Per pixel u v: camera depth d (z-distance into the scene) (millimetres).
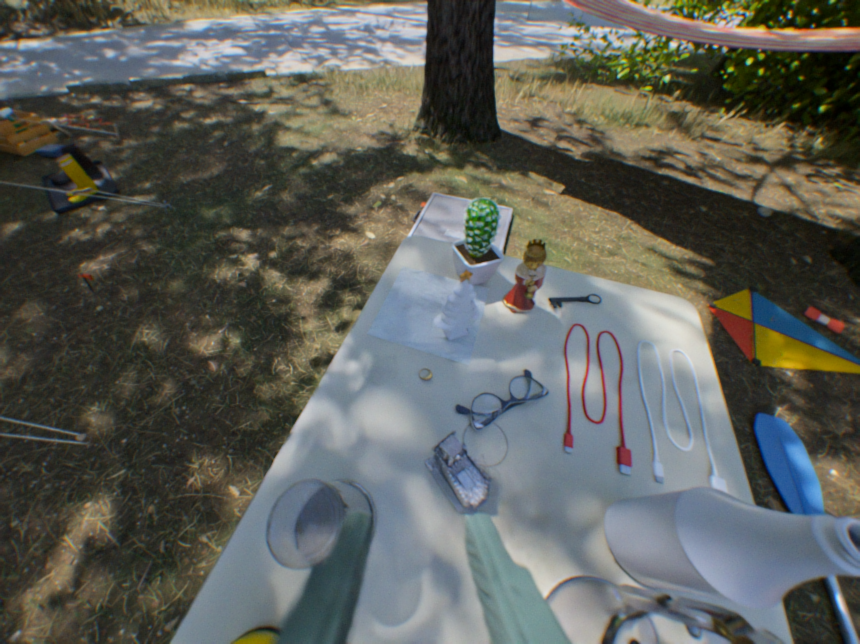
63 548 860
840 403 1180
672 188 2174
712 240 1810
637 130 2813
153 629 762
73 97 3137
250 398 1152
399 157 2377
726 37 1394
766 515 203
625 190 2141
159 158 2305
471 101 2362
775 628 290
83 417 1094
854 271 1621
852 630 758
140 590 811
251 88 3347
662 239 1795
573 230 1839
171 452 1028
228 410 1122
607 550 327
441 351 477
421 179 2169
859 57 2203
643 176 2273
